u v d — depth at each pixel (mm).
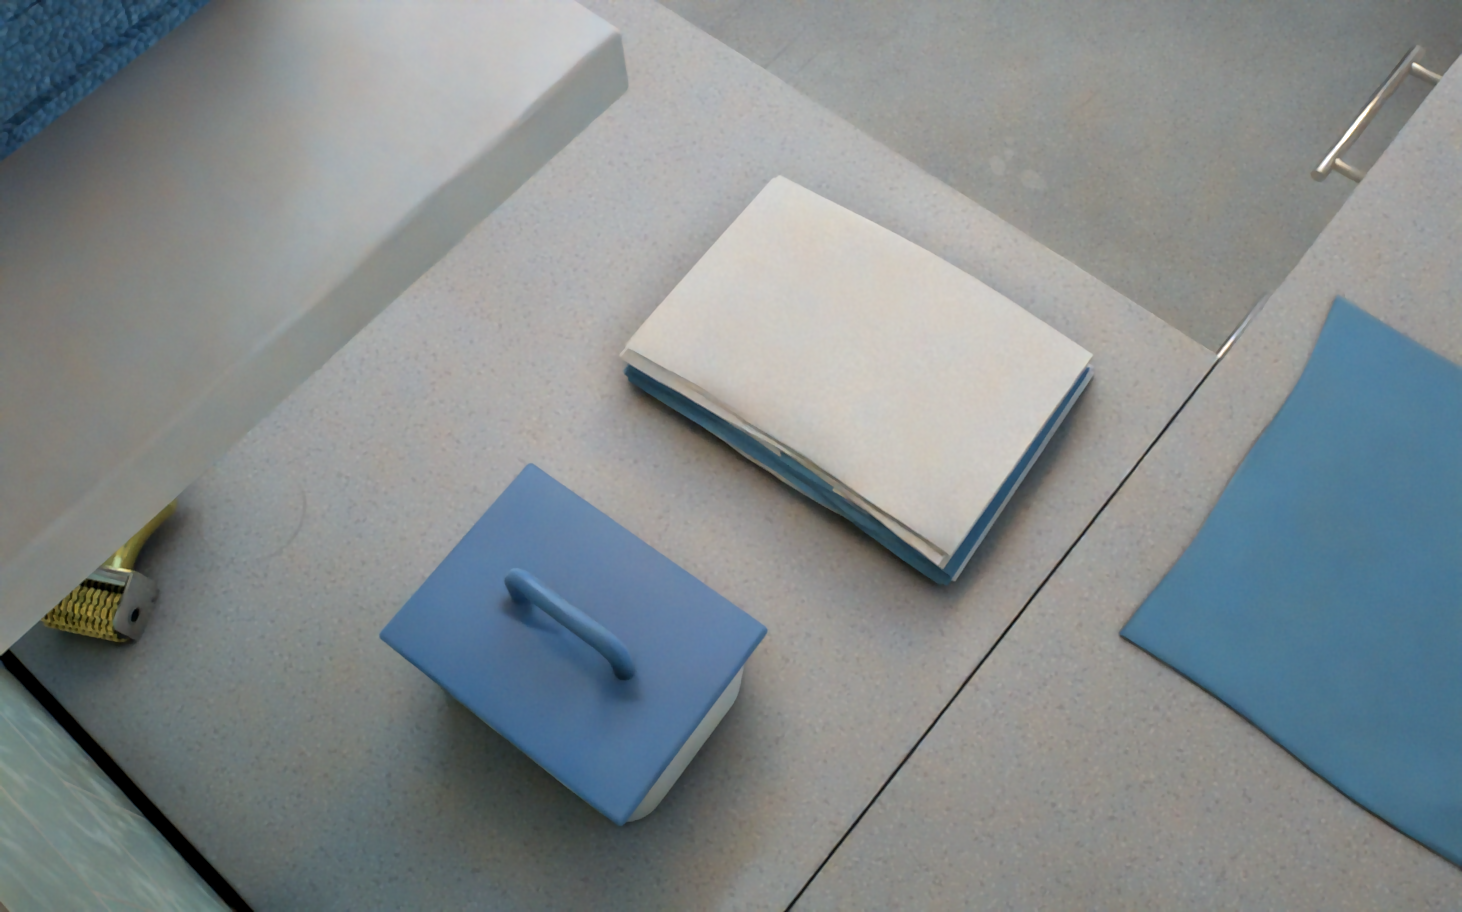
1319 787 714
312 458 827
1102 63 2123
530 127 319
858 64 2141
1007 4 2187
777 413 790
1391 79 1090
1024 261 874
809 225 852
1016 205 2003
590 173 920
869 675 751
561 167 923
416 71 322
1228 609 759
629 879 705
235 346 288
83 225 305
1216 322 1898
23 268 300
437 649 682
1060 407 798
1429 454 798
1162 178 2016
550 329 863
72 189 309
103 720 755
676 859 709
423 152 311
